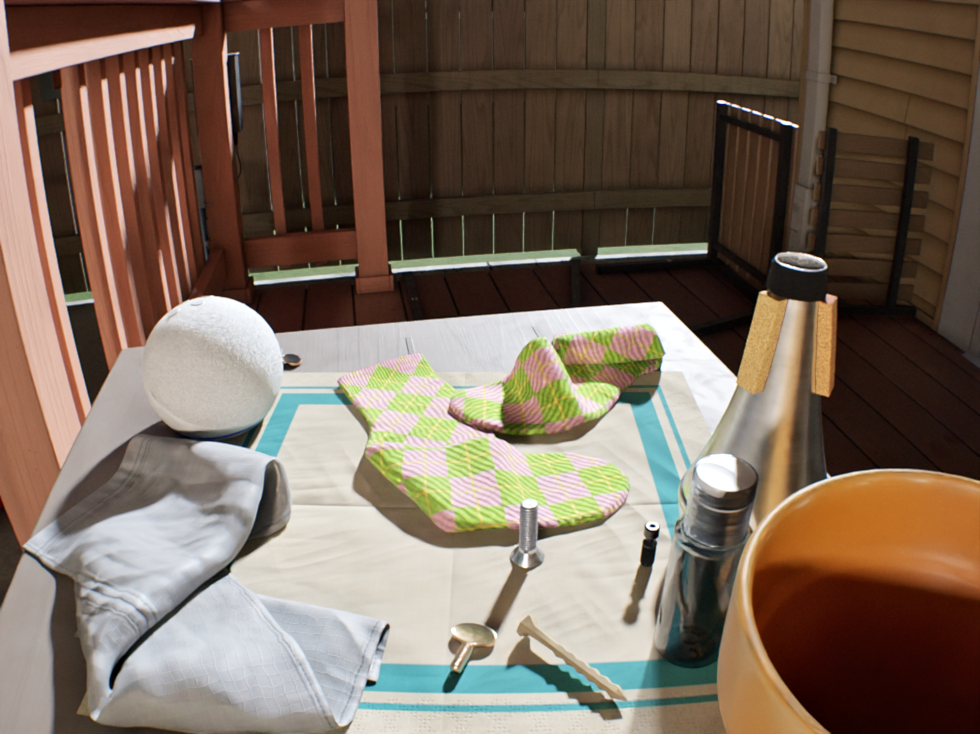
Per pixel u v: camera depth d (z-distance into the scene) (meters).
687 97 3.523
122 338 1.210
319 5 1.900
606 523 0.417
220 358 0.460
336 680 0.311
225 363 0.461
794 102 3.626
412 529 0.414
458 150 3.447
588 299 2.194
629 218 3.763
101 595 0.319
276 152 2.102
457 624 0.349
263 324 0.499
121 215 1.233
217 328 0.465
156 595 0.318
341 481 0.454
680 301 2.183
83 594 0.327
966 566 0.229
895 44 1.983
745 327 2.018
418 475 0.433
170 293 1.649
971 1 1.609
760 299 0.326
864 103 2.204
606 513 0.420
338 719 0.293
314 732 0.289
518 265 3.683
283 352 0.617
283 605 0.348
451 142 3.424
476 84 3.284
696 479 0.289
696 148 3.655
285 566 0.384
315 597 0.364
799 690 0.251
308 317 2.092
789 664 0.242
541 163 3.551
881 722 0.253
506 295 2.224
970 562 0.228
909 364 1.812
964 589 0.228
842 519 0.236
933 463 1.403
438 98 3.319
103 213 1.204
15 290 0.614
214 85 1.896
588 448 0.486
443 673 0.321
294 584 0.372
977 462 1.392
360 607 0.359
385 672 0.321
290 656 0.306
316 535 0.408
